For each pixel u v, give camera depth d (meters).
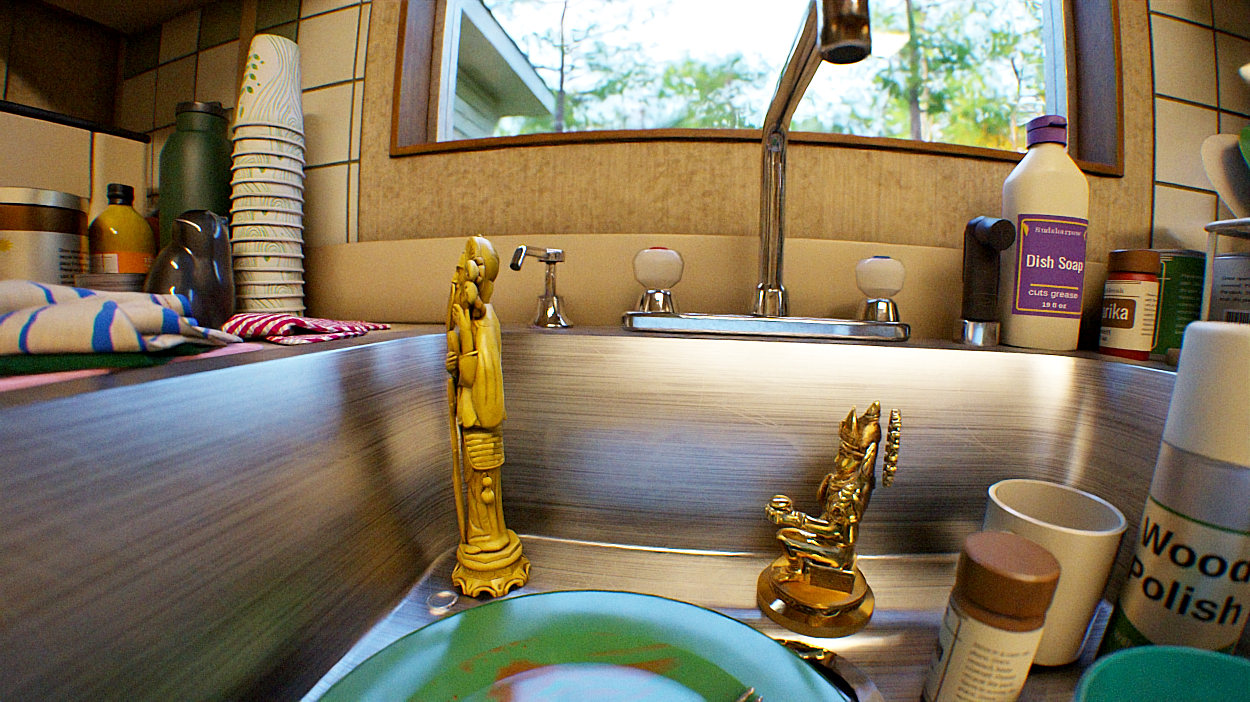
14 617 0.081
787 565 0.293
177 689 0.127
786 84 0.270
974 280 0.361
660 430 0.355
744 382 0.346
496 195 0.496
